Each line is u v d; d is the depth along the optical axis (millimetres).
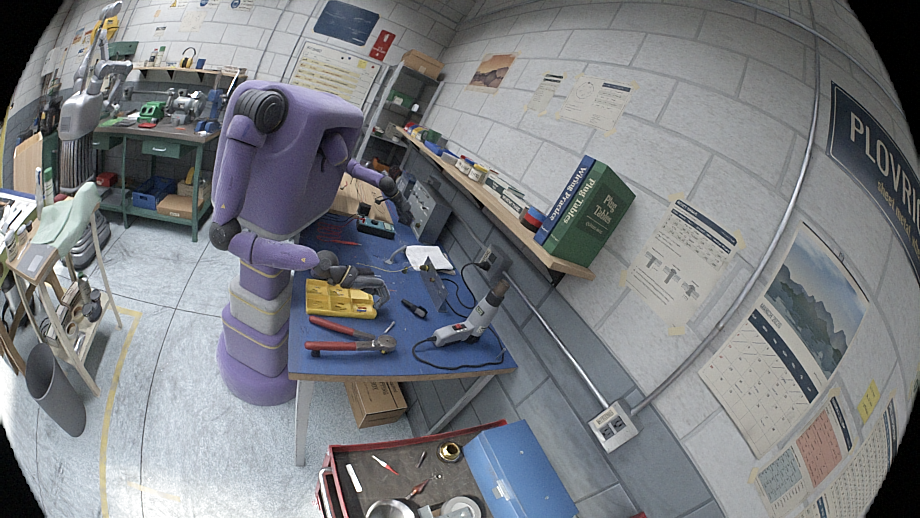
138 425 504
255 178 593
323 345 554
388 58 1884
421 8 1645
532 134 999
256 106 425
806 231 221
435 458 636
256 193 614
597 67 737
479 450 633
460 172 1070
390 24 1672
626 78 641
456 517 466
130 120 797
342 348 581
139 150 1182
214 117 1304
